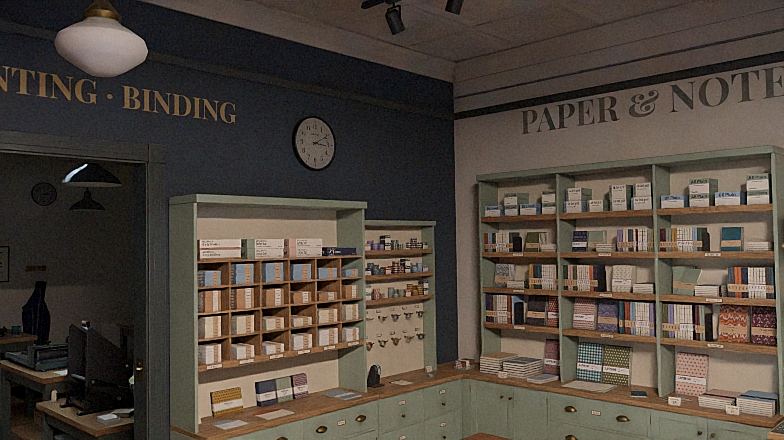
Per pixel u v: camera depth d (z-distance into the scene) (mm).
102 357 4977
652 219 4248
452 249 5358
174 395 3504
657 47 4267
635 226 4325
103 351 4984
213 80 3820
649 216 4262
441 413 4605
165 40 3612
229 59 3902
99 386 4954
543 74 4850
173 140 3626
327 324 4009
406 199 4980
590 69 4569
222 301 3569
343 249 4154
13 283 8125
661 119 4244
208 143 3782
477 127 5262
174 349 3510
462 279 5348
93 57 2357
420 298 4830
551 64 4805
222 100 3858
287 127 4194
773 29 3802
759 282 3631
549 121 4810
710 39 4041
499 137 5114
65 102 3222
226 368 3785
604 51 4521
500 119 5110
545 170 4506
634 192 4140
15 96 3063
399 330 4823
